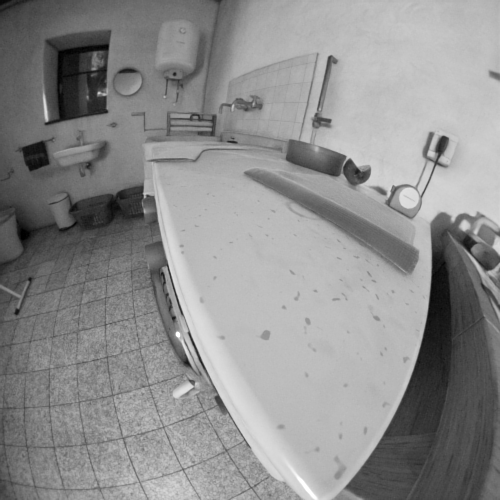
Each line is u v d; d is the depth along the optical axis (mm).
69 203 1155
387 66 242
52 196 1055
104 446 220
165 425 392
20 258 702
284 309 56
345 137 474
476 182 170
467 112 127
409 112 264
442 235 268
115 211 1611
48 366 345
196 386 251
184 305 77
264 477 268
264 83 690
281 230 99
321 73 434
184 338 236
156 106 1259
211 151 357
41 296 595
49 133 726
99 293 802
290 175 208
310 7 281
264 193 149
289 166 327
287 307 56
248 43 668
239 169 220
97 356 520
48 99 562
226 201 122
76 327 580
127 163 1454
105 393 404
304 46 422
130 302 829
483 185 155
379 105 329
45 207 1042
